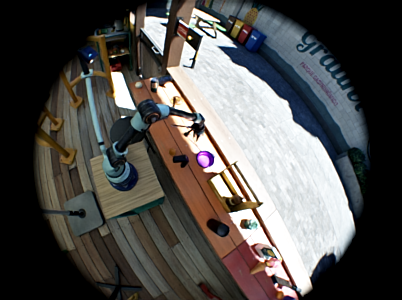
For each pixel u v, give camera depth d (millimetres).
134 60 2098
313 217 2286
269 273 761
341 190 3040
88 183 1419
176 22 733
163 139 910
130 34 1582
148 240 1417
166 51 1007
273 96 3378
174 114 476
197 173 894
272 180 2262
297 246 1933
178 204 1683
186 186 842
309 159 2879
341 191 3024
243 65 3601
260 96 3139
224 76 3011
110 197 692
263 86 3422
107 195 690
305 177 2595
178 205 1678
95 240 1212
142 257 1318
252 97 3003
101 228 1291
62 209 1181
